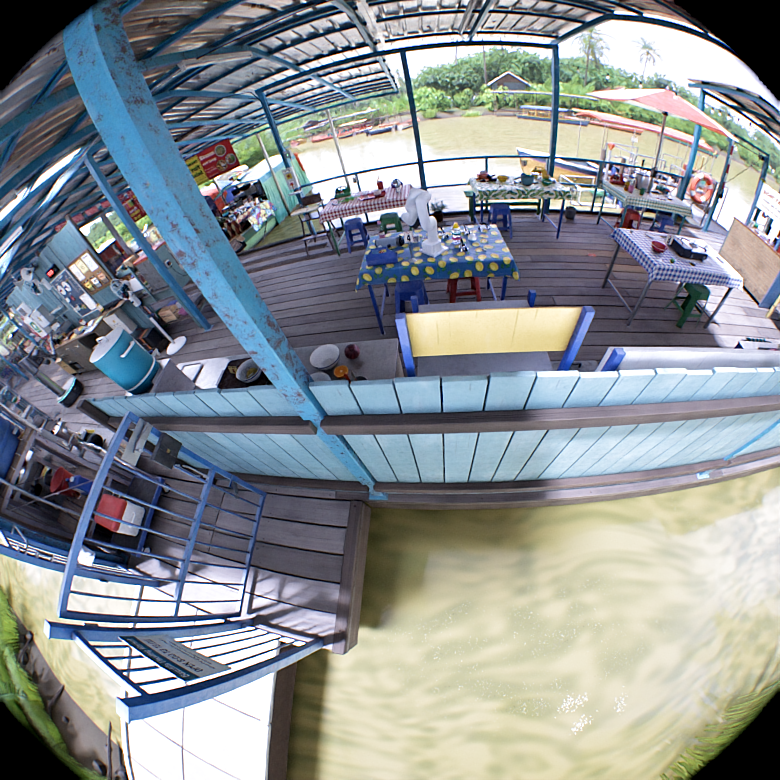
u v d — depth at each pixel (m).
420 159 3.418
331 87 3.447
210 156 4.723
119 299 2.945
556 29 1.394
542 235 3.405
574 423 0.794
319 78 2.909
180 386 1.445
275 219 7.092
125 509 1.692
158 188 0.321
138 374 1.187
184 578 1.105
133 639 0.643
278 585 1.585
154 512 2.051
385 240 2.243
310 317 3.156
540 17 1.184
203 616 1.150
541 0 0.807
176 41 0.684
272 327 0.667
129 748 0.690
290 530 1.800
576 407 0.796
